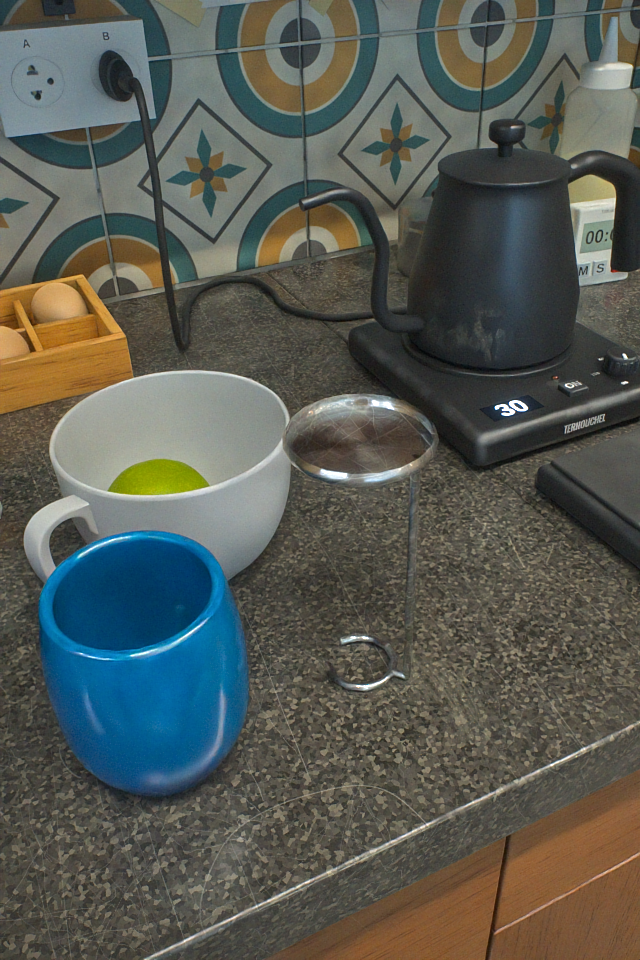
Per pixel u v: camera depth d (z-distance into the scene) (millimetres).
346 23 748
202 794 354
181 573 360
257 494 408
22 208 710
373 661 412
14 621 442
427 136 841
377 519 504
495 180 526
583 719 380
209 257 806
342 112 789
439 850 352
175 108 722
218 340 711
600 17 857
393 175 847
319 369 663
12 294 711
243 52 723
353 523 501
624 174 596
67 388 632
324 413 355
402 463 322
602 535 472
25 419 612
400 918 428
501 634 424
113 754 317
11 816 348
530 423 535
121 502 385
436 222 564
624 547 458
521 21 825
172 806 349
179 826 342
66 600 339
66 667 302
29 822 345
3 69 618
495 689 395
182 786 340
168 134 730
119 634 378
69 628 349
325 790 354
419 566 468
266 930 323
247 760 367
